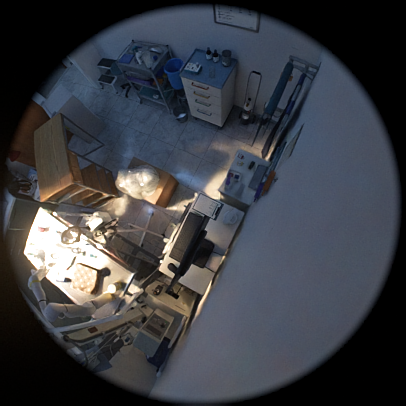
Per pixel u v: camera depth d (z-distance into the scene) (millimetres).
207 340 646
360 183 226
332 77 615
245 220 1471
